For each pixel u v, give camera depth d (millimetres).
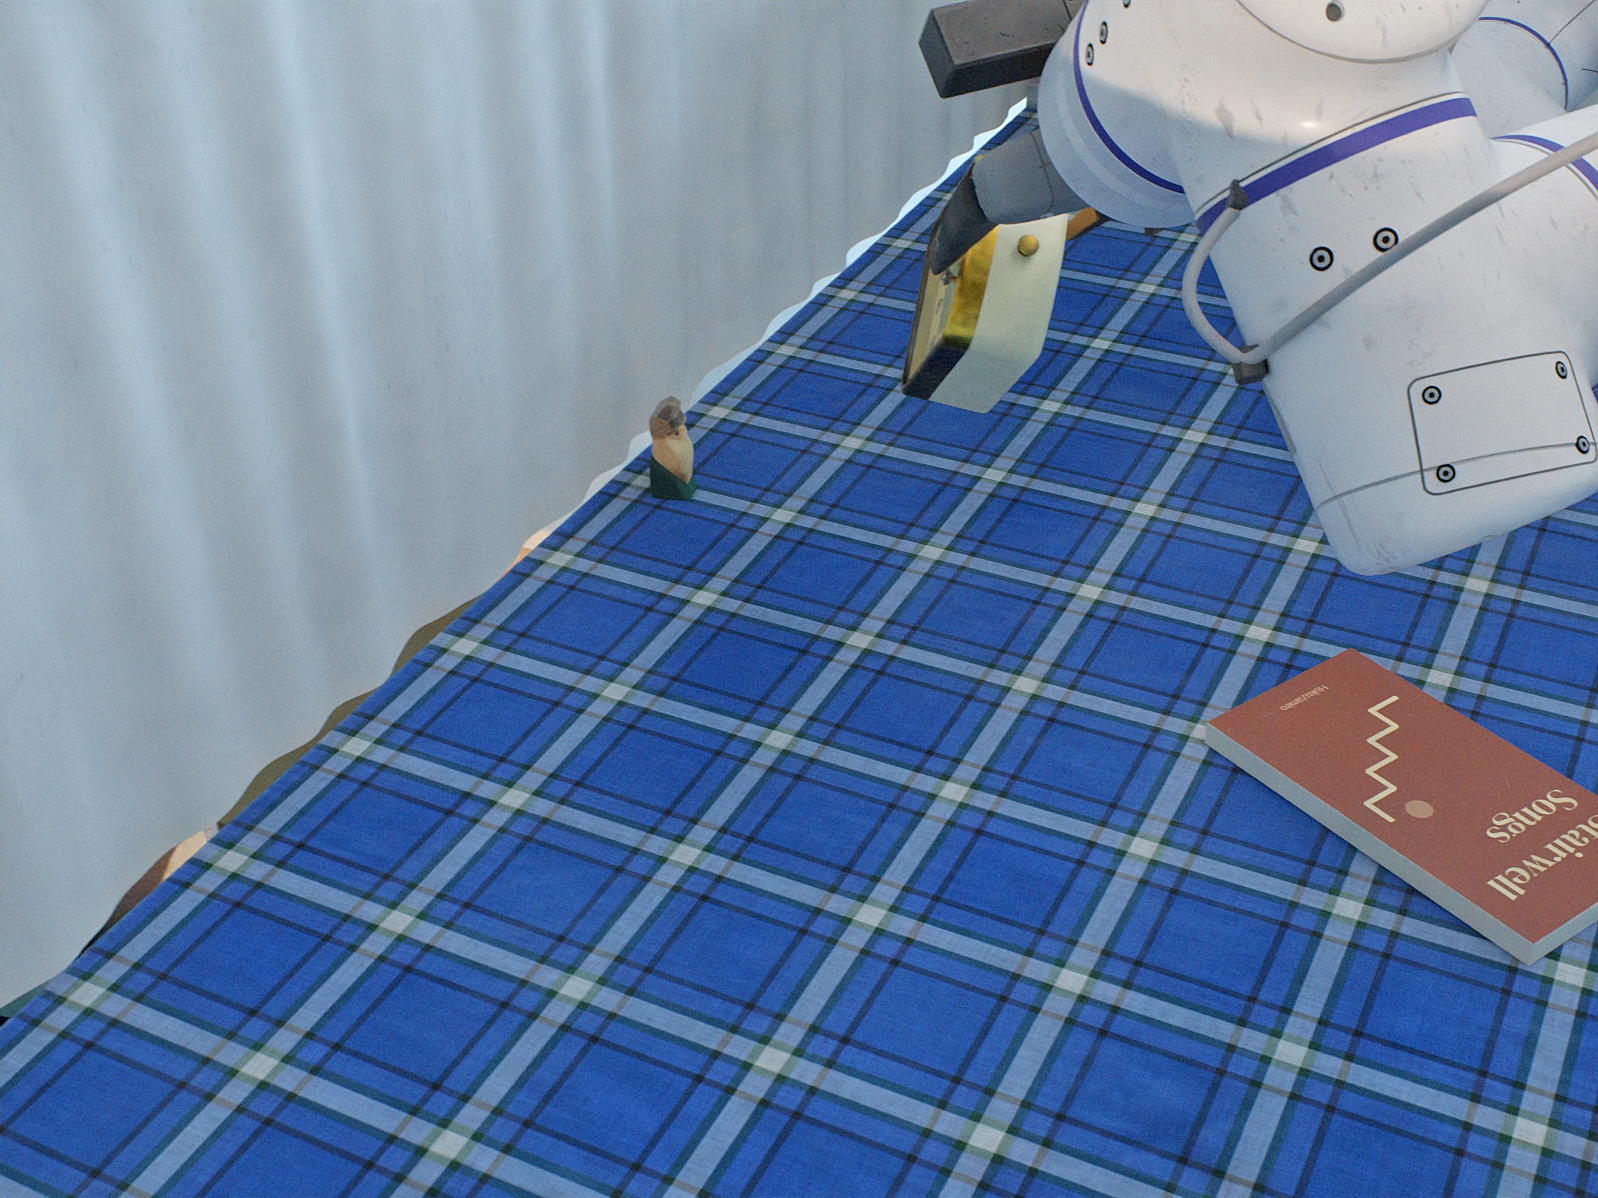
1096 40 726
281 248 1070
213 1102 965
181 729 1094
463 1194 916
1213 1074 964
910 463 1454
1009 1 840
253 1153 939
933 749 1177
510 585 1334
